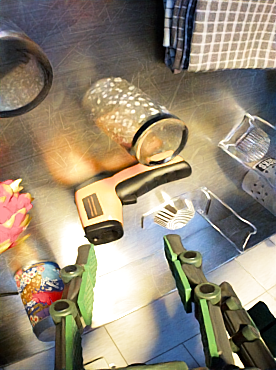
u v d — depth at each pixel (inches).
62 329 5.68
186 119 15.17
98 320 19.55
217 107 15.69
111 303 20.55
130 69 11.56
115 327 19.37
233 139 18.22
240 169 21.60
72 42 9.62
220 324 5.66
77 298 6.94
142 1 9.65
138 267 22.82
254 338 8.16
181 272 7.28
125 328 19.30
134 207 18.22
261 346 7.91
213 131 16.95
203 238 24.66
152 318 19.81
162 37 11.15
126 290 21.33
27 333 18.74
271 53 11.12
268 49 11.01
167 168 14.82
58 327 6.03
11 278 17.07
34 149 11.96
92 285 8.27
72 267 7.89
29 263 16.93
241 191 24.23
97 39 9.98
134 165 15.36
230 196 23.80
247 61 11.23
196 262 7.69
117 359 17.60
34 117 10.97
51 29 8.93
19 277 16.54
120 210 13.64
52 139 12.08
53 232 16.10
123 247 20.90
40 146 12.01
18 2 7.78
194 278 7.03
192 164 18.14
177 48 10.13
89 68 10.67
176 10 9.31
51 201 14.45
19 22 8.26
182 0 9.01
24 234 15.06
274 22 10.05
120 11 9.58
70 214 15.80
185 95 13.98
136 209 18.47
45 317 14.31
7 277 16.81
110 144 13.85
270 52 11.09
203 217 21.94
